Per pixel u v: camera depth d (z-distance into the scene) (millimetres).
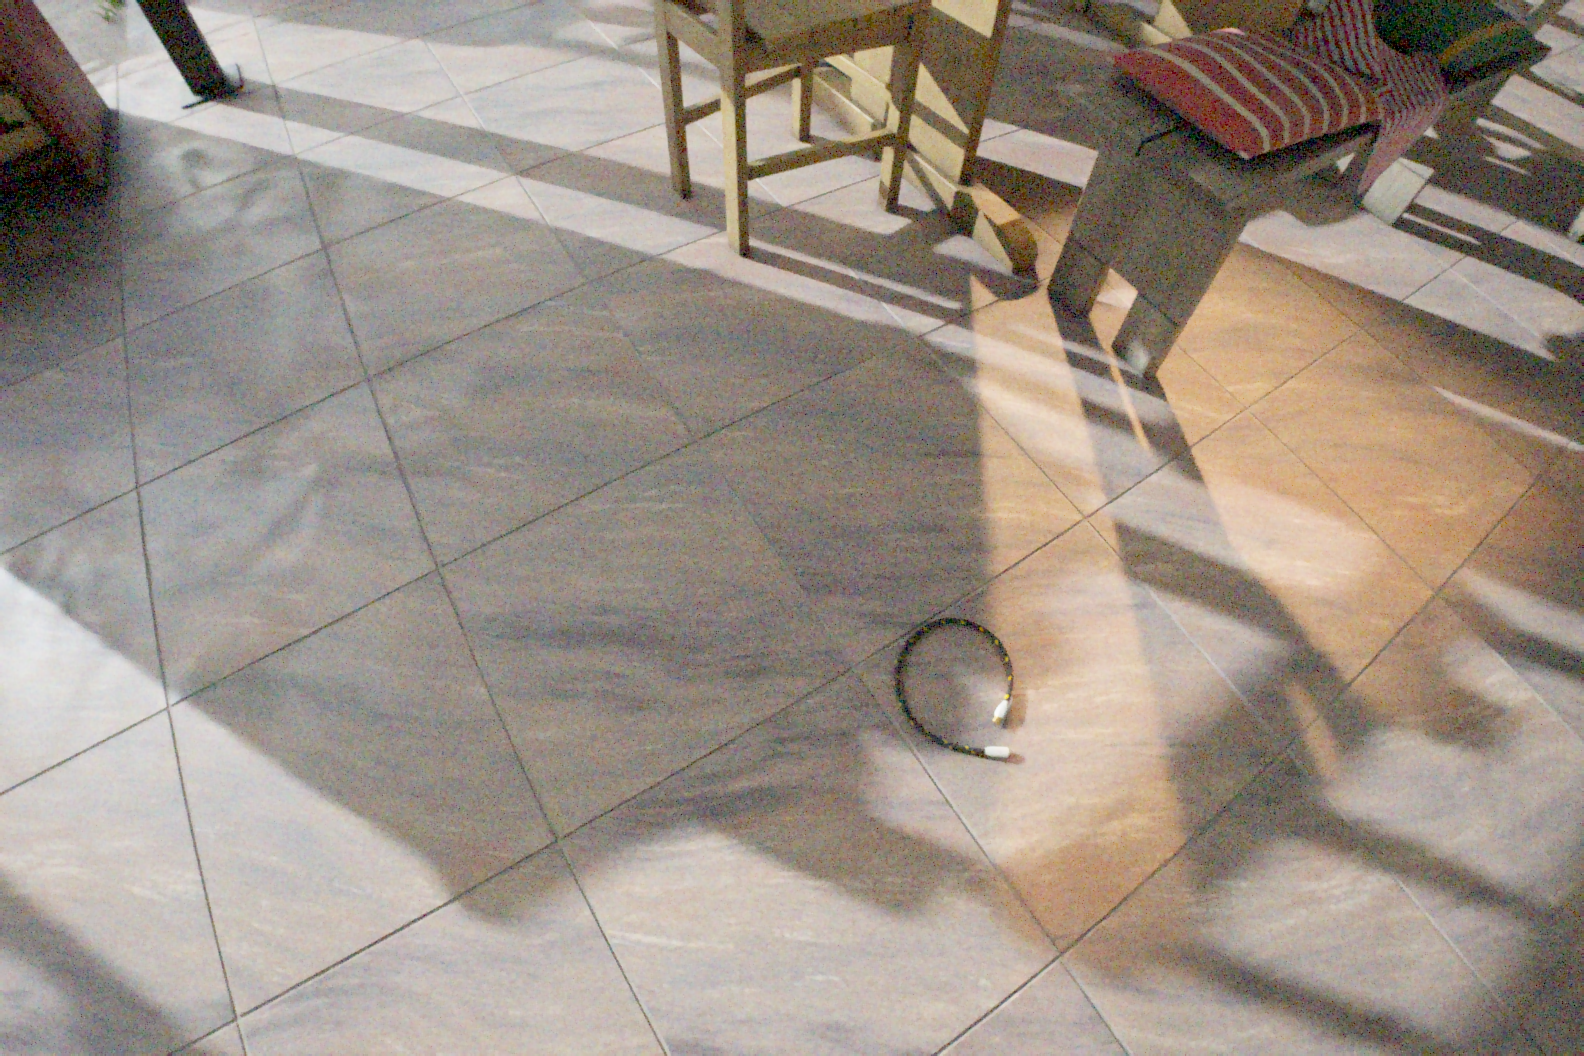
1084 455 1208
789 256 1444
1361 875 861
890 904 851
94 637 987
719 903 848
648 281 1399
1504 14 1164
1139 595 1076
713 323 1342
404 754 925
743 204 1336
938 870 873
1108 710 983
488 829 881
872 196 1557
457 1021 764
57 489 1124
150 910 800
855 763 942
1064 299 1385
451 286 1389
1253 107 896
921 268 1437
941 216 1528
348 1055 737
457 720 953
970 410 1251
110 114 1783
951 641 1034
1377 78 1062
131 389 1245
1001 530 1129
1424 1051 750
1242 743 957
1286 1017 776
